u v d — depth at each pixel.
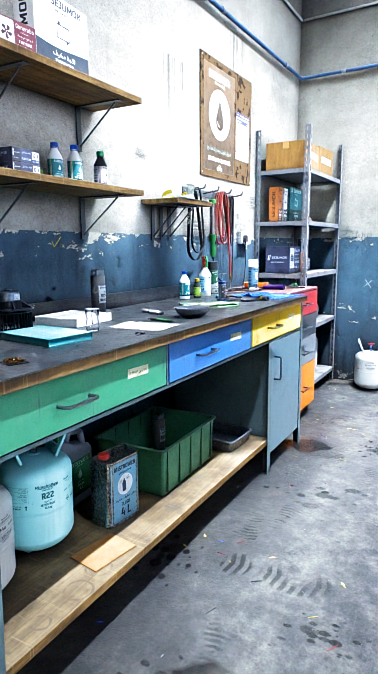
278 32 3.967
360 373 4.268
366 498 2.471
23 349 1.472
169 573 1.915
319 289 4.614
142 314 2.215
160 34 2.645
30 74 1.767
